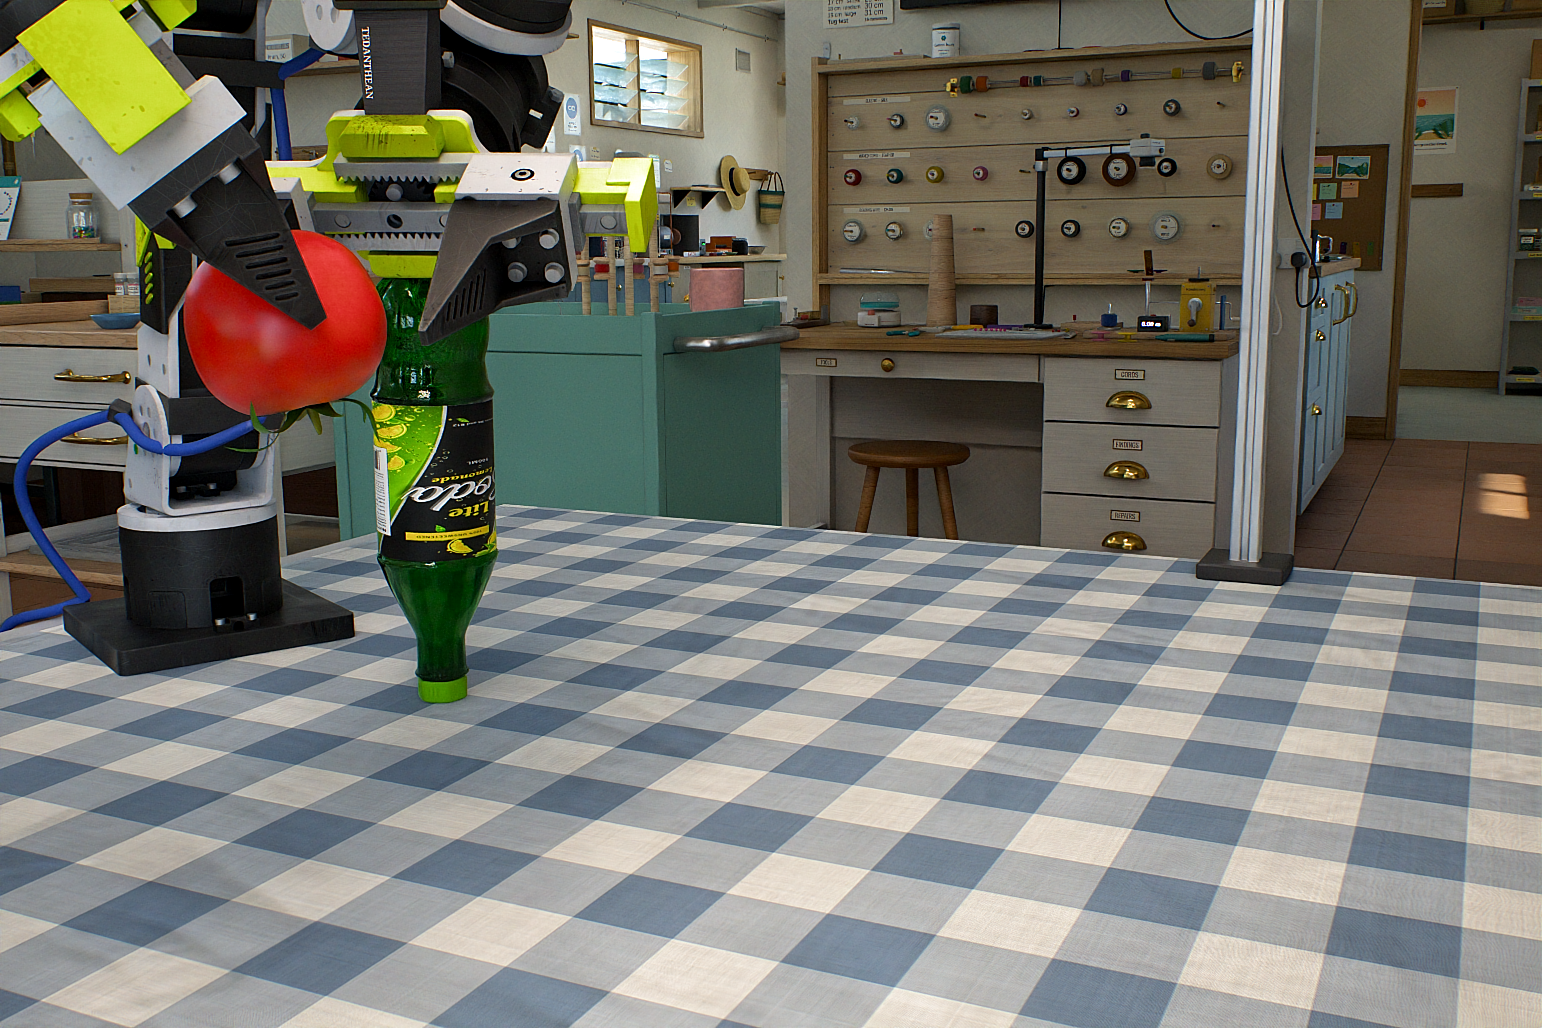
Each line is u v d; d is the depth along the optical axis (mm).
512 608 1017
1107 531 3498
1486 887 567
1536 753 712
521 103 619
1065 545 3548
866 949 523
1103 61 3914
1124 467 3438
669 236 9530
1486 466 6496
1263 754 715
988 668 863
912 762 709
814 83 4200
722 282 2216
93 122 346
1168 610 992
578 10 9045
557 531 1287
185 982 505
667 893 570
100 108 346
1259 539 1079
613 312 2186
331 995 495
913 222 4208
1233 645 905
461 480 771
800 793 671
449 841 621
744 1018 477
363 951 525
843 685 833
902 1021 474
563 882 580
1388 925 537
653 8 9793
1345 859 594
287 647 920
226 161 382
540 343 2037
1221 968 506
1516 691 809
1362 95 7183
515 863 599
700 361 2074
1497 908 549
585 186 548
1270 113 1027
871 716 778
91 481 5020
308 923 548
